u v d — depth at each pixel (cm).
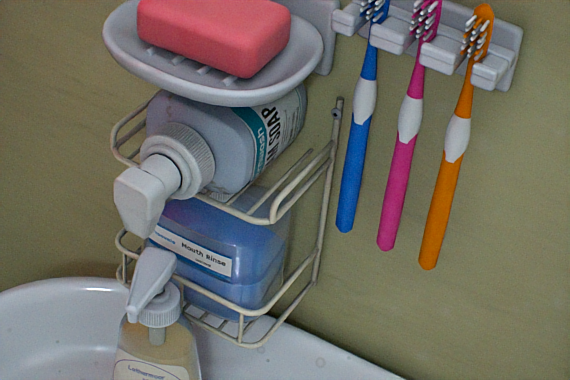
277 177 69.4
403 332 71.0
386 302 70.3
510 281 63.6
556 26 52.6
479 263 64.1
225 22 54.6
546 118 56.0
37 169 83.4
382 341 72.6
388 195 61.4
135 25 59.0
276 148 61.8
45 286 73.8
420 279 67.5
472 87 54.4
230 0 56.5
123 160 63.1
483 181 60.6
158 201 55.7
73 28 72.1
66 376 73.9
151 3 55.7
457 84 57.9
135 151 63.8
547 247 60.6
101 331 75.5
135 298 60.5
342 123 63.9
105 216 81.8
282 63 57.7
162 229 66.1
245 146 58.1
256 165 60.0
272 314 77.4
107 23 57.4
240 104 53.8
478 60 53.1
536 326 64.4
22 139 82.4
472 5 54.7
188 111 58.5
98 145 77.5
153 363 66.3
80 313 74.8
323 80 62.9
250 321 68.5
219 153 58.6
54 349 75.1
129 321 60.7
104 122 75.7
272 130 60.2
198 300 68.1
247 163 58.9
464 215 62.7
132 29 58.7
